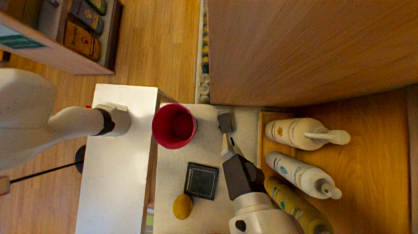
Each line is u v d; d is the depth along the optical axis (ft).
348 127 0.712
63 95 5.056
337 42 0.268
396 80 0.431
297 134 0.750
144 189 1.791
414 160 0.437
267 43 0.294
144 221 1.866
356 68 0.372
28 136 0.831
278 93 0.724
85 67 4.245
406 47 0.262
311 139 0.701
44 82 0.855
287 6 0.197
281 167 0.908
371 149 0.596
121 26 4.953
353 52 0.297
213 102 1.171
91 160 1.930
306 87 0.585
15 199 4.994
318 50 0.303
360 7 0.186
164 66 4.580
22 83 0.743
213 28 0.258
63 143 4.883
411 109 0.451
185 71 4.466
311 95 0.716
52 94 0.911
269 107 1.232
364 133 0.630
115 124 1.623
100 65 4.119
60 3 3.072
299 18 0.217
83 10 3.684
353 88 0.549
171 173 1.300
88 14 3.829
